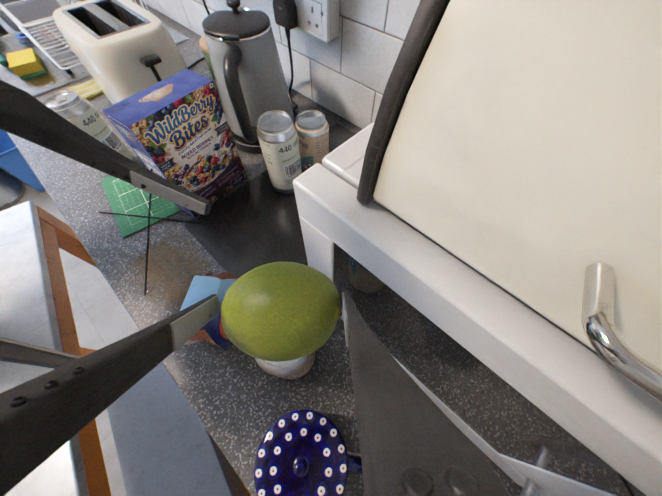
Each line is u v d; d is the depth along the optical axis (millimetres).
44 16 1123
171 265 452
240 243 475
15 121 135
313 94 686
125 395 859
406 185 146
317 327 132
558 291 121
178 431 812
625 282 101
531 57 93
